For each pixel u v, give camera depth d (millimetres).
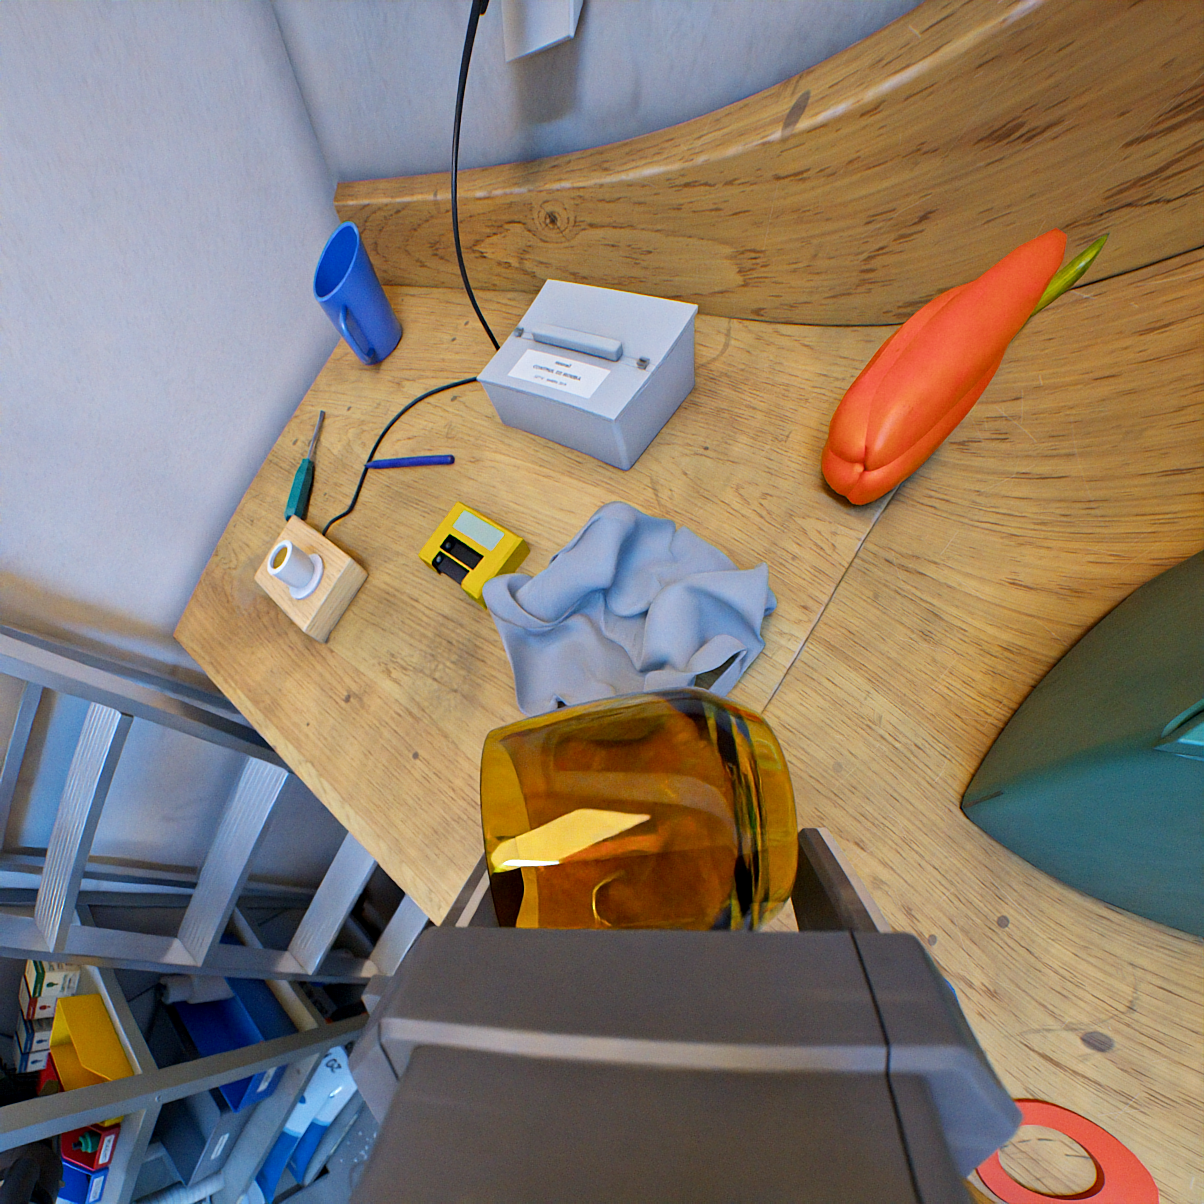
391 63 365
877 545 275
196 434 521
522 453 409
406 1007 80
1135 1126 216
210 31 394
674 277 318
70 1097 525
